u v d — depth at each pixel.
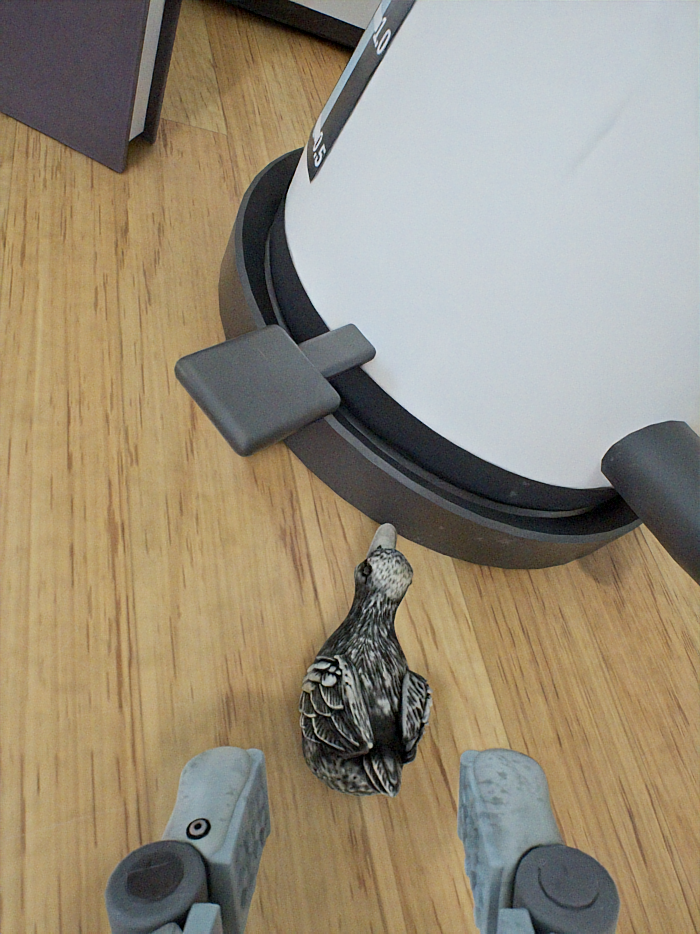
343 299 0.150
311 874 0.120
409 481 0.155
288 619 0.147
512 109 0.109
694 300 0.116
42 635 0.123
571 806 0.152
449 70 0.115
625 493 0.148
